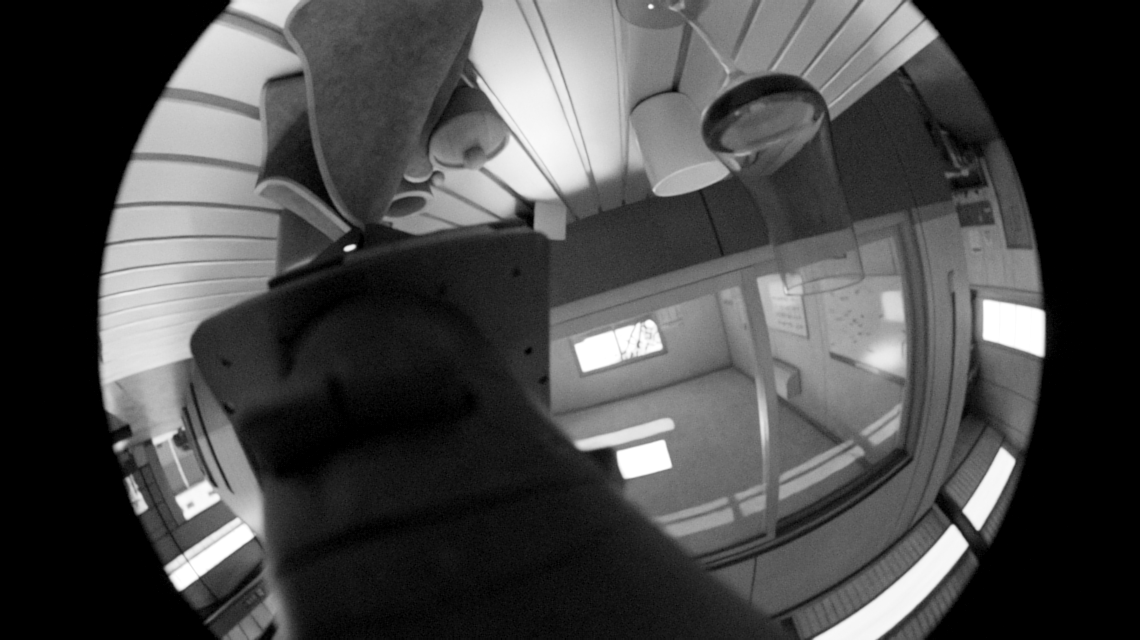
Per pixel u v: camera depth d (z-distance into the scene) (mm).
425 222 354
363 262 53
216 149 53
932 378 522
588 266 684
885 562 2368
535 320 86
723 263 655
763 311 659
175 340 148
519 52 130
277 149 86
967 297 414
